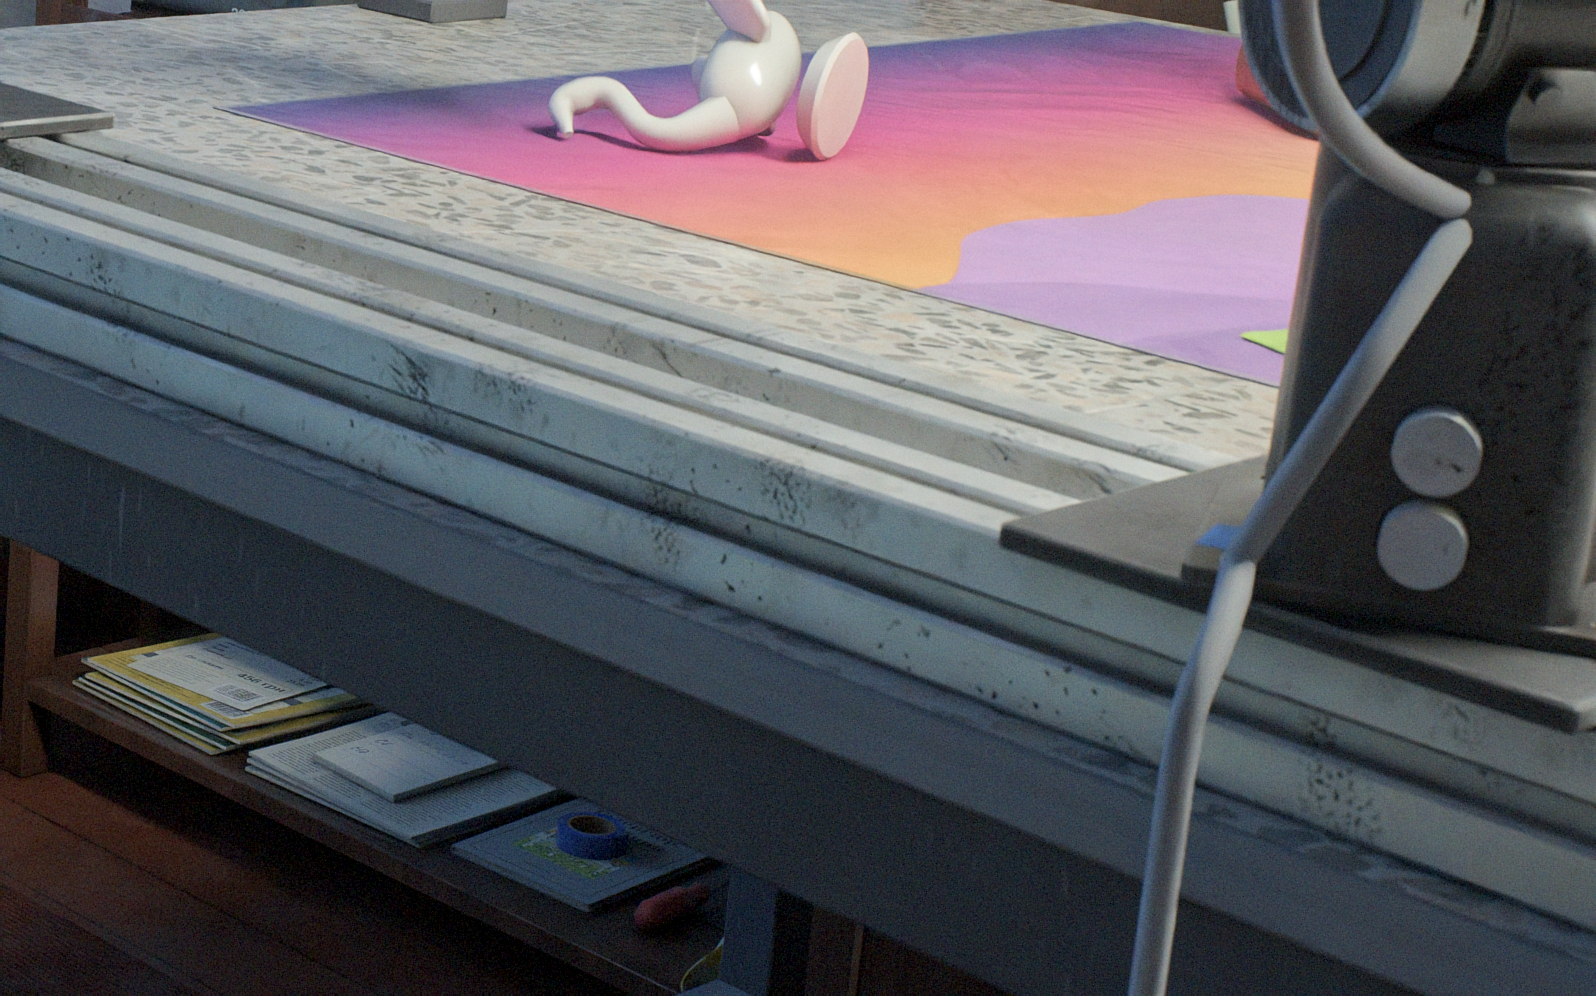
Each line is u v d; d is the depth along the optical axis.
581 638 0.777
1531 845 0.604
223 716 2.850
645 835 2.692
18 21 3.496
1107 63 1.671
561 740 0.800
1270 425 0.955
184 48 1.553
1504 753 0.606
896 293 1.104
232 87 1.448
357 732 2.867
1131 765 0.670
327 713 2.919
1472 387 0.613
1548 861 0.601
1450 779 0.623
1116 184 1.328
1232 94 1.589
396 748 2.810
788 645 0.734
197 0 2.756
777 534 0.750
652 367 0.856
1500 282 0.607
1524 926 0.599
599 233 1.176
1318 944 0.628
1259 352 1.044
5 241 0.966
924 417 0.788
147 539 0.923
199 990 2.598
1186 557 0.648
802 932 2.116
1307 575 0.632
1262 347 1.051
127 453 0.910
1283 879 0.633
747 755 0.752
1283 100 0.647
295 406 0.869
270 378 0.880
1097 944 0.680
